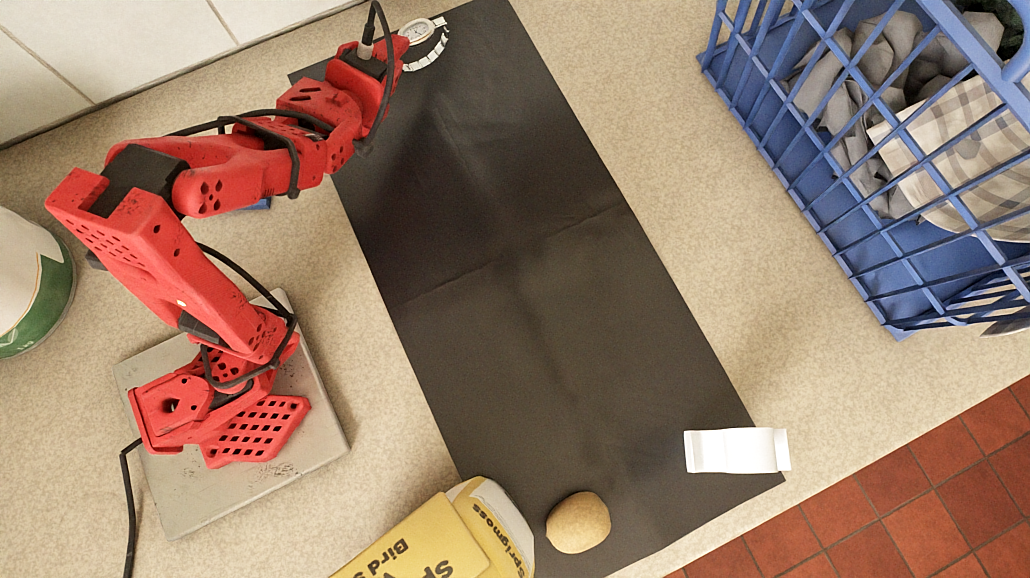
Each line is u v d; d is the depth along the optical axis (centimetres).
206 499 45.6
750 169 54.2
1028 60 27.3
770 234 52.4
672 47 57.8
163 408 40.8
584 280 51.4
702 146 54.9
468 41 58.2
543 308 50.4
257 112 38.4
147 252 26.2
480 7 59.3
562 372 48.9
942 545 128.7
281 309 42.7
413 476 47.2
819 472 46.9
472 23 58.8
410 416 48.5
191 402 40.6
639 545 45.4
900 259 43.1
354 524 46.3
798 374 49.0
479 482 37.5
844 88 47.9
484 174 54.0
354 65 43.6
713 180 53.9
